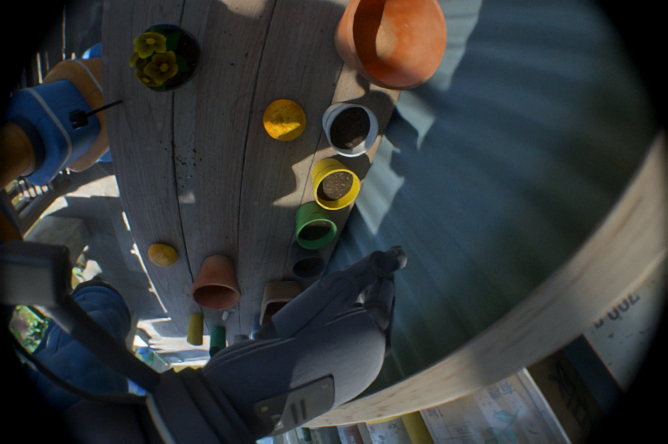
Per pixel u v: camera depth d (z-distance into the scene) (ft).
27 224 1.520
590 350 0.356
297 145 1.298
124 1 0.472
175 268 1.606
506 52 0.637
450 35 0.922
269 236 1.707
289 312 0.338
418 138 1.218
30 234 2.083
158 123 0.922
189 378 0.219
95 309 0.387
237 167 1.262
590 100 0.383
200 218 1.397
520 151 0.661
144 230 1.284
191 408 0.172
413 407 0.248
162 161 1.059
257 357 0.266
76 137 0.881
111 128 0.814
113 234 3.621
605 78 0.310
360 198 1.777
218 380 0.231
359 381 0.328
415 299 1.125
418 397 0.244
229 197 1.375
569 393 0.206
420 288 1.116
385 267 0.451
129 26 0.560
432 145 1.122
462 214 0.942
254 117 1.104
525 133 0.638
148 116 0.876
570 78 0.417
